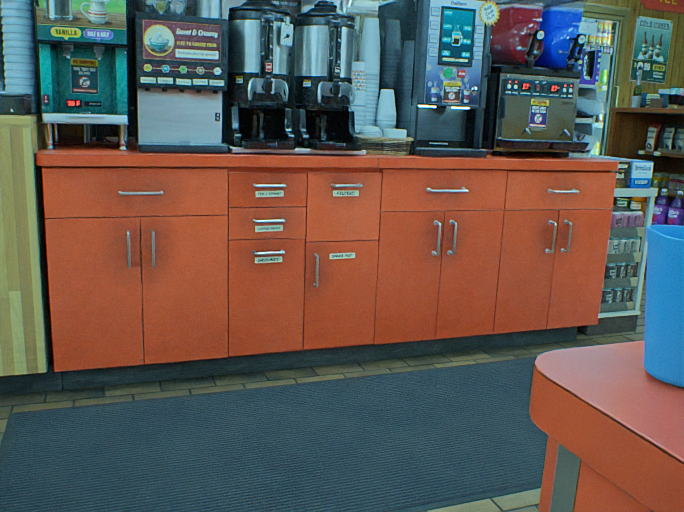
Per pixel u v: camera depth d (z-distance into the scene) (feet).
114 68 7.648
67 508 5.519
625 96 19.196
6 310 7.203
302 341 8.487
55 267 7.279
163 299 7.765
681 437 1.168
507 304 9.437
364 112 9.128
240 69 7.977
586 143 9.427
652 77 19.370
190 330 7.958
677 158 16.070
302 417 7.379
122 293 7.589
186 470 6.198
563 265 9.622
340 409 7.614
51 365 7.749
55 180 7.083
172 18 7.434
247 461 6.406
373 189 8.353
